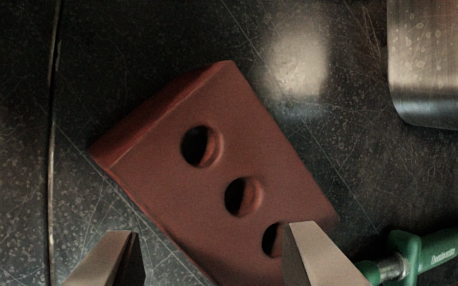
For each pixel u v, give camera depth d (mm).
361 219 215
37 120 137
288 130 188
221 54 171
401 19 171
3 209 131
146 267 159
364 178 214
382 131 220
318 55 195
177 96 120
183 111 111
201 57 166
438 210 253
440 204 254
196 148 127
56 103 140
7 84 131
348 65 205
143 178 106
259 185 124
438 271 261
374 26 214
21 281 134
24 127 135
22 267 135
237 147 120
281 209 128
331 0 198
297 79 190
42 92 137
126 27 151
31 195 136
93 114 147
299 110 191
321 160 199
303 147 193
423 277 251
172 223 110
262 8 179
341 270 73
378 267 200
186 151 125
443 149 252
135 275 90
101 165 113
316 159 197
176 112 110
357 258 216
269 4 181
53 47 139
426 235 234
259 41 179
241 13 174
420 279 250
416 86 163
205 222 115
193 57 165
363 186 214
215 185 116
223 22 170
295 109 190
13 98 132
